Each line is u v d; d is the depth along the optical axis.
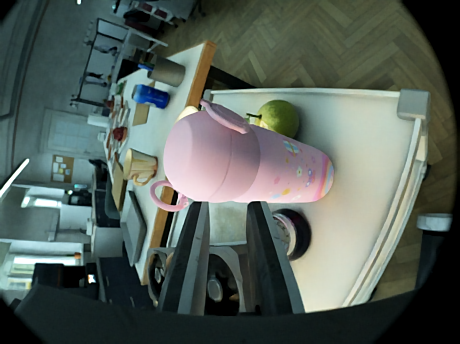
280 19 1.415
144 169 0.641
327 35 1.071
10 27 2.816
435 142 0.592
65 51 4.100
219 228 0.364
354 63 0.926
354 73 0.926
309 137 0.245
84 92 4.058
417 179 0.316
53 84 4.200
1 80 3.211
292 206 0.251
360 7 0.883
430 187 0.593
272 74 1.431
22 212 3.303
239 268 0.213
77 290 1.903
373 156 0.178
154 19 4.524
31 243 2.770
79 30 4.097
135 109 1.119
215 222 0.376
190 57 0.598
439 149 0.577
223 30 2.114
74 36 4.087
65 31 3.934
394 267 0.648
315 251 0.213
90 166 5.294
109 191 2.502
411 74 0.681
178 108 0.604
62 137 4.704
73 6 3.807
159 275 0.391
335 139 0.216
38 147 4.378
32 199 4.275
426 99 0.131
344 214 0.194
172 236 0.512
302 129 0.255
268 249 0.060
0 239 2.452
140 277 0.687
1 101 3.474
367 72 0.866
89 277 2.075
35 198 4.353
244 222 0.316
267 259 0.055
